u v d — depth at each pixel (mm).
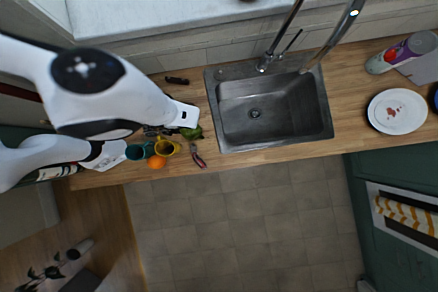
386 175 1015
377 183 1053
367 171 1141
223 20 332
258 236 1451
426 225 798
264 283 1464
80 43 339
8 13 261
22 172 246
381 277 1213
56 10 300
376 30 457
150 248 1482
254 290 1469
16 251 1519
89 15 323
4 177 218
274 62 507
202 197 1453
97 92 117
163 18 319
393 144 508
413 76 485
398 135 507
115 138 215
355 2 179
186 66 505
